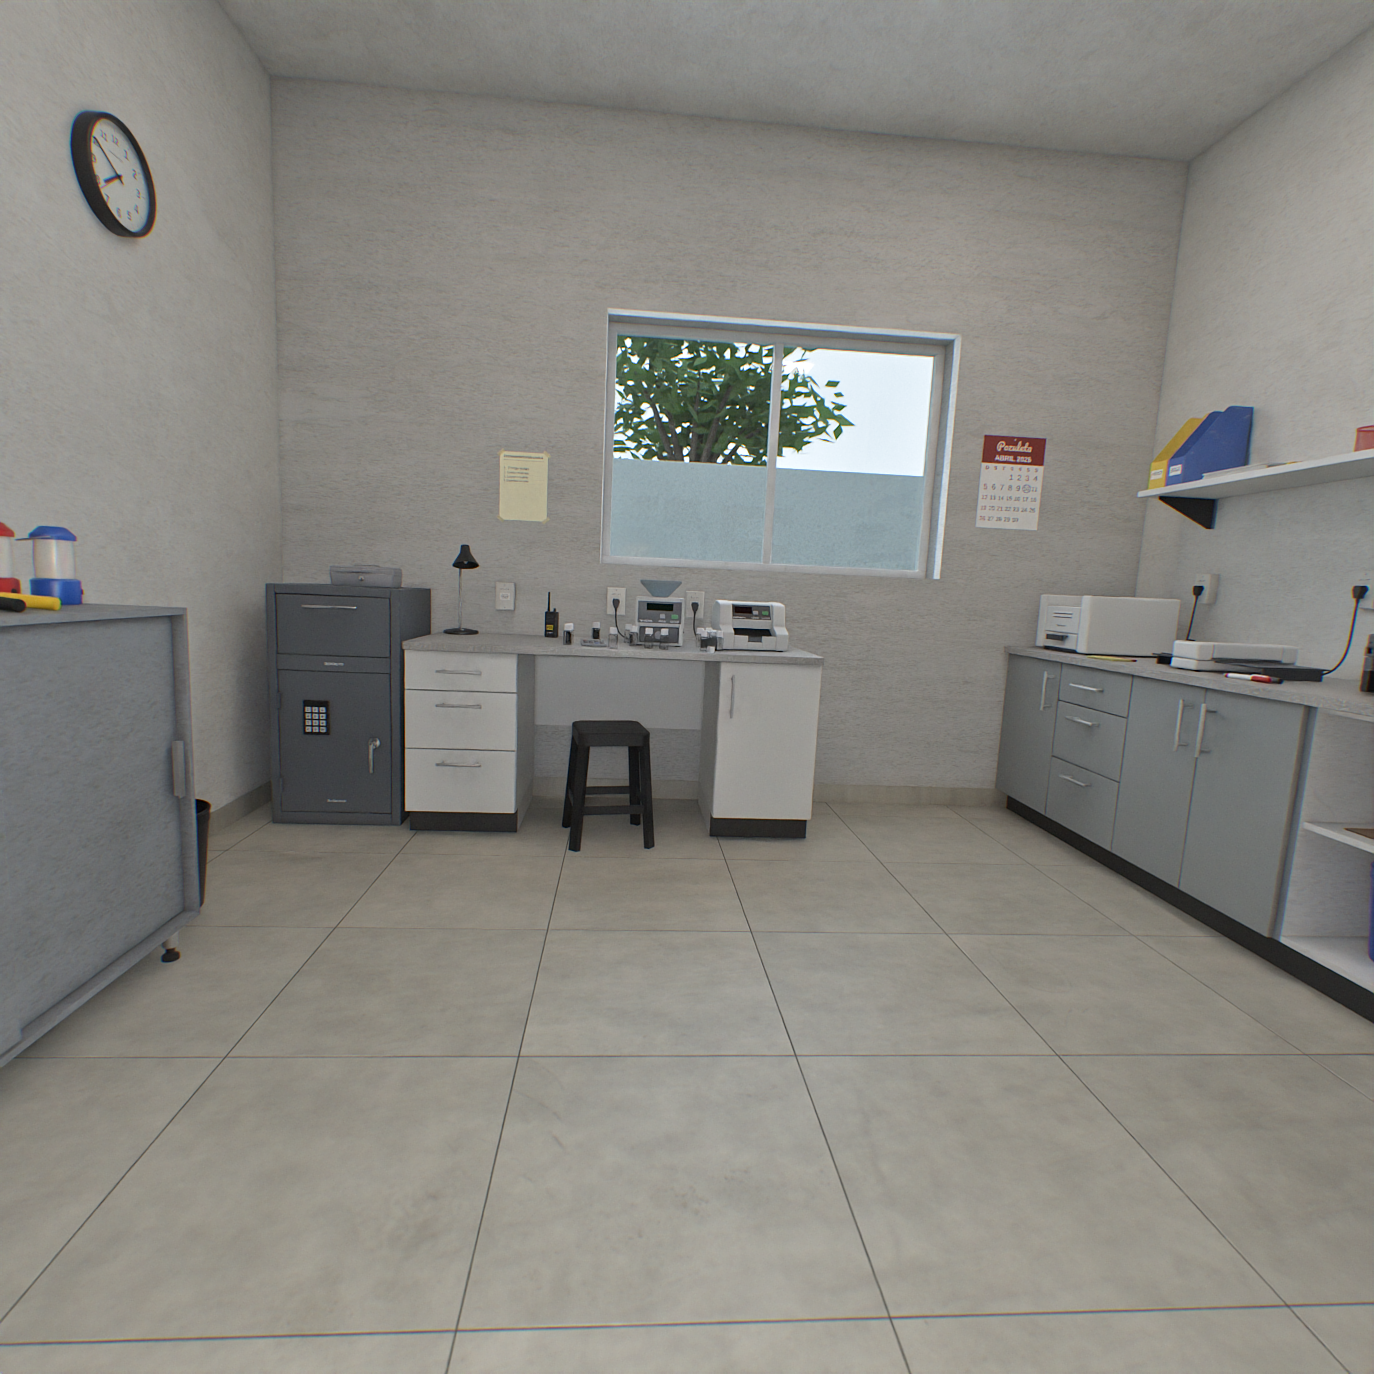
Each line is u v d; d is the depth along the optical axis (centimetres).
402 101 313.3
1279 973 213.8
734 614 315.9
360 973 191.3
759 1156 135.5
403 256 321.5
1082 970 210.3
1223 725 231.2
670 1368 98.0
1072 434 352.6
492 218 321.9
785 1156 135.8
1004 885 270.8
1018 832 334.2
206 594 275.2
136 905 176.0
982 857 299.4
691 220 327.7
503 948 207.7
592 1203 123.6
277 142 312.1
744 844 301.9
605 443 354.4
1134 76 286.2
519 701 297.6
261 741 321.3
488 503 338.0
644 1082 154.3
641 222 326.4
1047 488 355.3
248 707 309.1
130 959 170.7
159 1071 150.9
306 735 297.4
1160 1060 169.9
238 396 292.7
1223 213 318.7
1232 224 313.7
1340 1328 107.8
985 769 372.5
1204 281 328.1
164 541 249.2
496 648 283.5
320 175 314.9
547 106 317.5
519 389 332.3
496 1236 116.5
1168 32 263.6
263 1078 150.2
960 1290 111.0
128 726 170.9
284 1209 119.7
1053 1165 136.6
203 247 265.6
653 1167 131.8
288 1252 112.2
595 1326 103.3
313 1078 150.9
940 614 360.0
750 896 250.7
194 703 270.0
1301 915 210.6
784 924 230.8
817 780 367.0
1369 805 207.4
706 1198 125.7
